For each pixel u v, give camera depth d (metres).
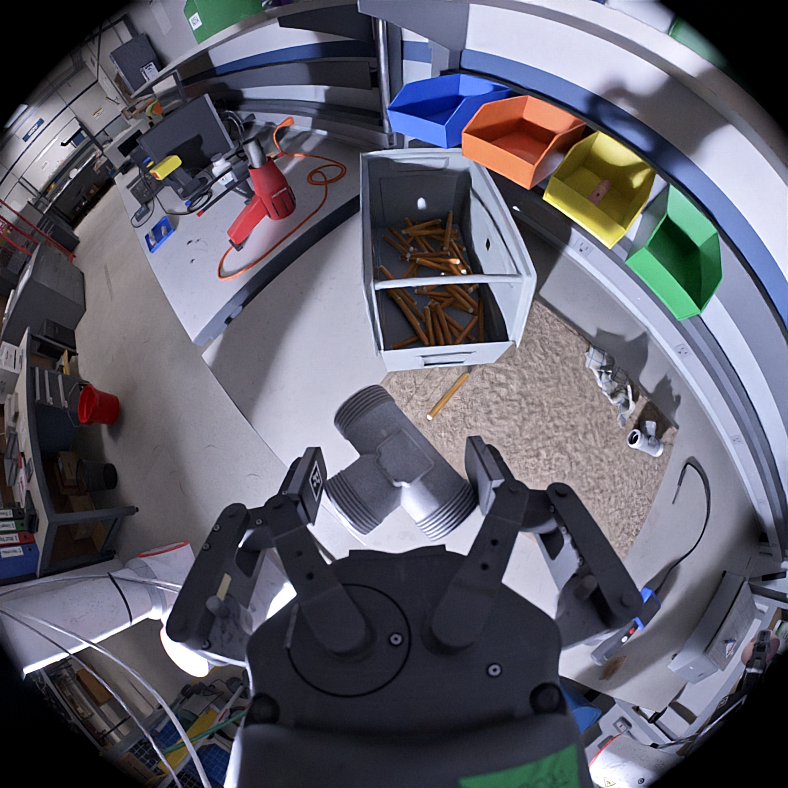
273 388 0.438
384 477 0.118
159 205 0.632
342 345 0.450
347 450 0.410
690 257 0.211
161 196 0.651
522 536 0.366
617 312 0.449
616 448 0.383
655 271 0.186
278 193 0.462
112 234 2.017
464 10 0.133
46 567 0.494
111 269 1.808
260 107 0.567
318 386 0.435
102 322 1.625
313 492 0.111
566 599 0.051
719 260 0.141
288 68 0.354
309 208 0.539
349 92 0.436
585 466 0.381
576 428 0.396
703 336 0.286
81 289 1.752
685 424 0.384
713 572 0.277
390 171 0.370
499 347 0.355
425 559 0.068
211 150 0.613
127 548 1.152
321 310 0.468
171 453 1.313
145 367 1.463
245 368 0.449
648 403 0.397
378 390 0.139
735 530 0.293
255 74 0.400
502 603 0.051
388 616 0.052
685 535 0.324
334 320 0.462
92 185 2.340
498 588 0.051
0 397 0.601
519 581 0.347
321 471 0.128
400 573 0.064
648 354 0.425
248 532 0.083
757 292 0.137
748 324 0.176
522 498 0.084
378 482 0.117
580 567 0.057
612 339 0.435
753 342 0.178
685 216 0.183
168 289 0.512
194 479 1.274
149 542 1.172
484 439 0.401
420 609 0.053
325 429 0.418
